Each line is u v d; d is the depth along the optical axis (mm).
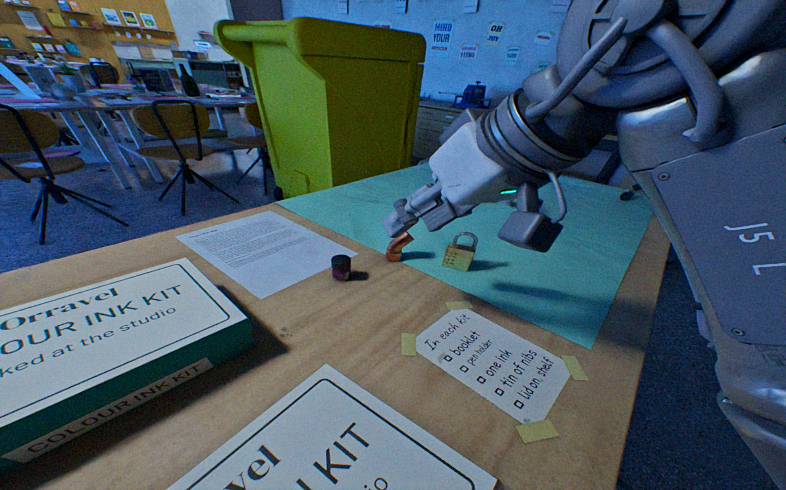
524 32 2786
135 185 2470
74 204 2114
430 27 3241
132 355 234
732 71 100
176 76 6799
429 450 193
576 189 849
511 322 375
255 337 325
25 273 382
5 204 2038
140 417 247
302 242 497
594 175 3066
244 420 251
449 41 3200
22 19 4951
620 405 290
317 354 313
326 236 520
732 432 1065
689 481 921
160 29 6105
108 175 2605
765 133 101
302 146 1725
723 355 139
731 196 114
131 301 282
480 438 254
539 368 319
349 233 532
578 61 127
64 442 225
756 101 100
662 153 123
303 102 1507
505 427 263
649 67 110
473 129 182
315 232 529
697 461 973
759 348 124
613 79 120
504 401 284
